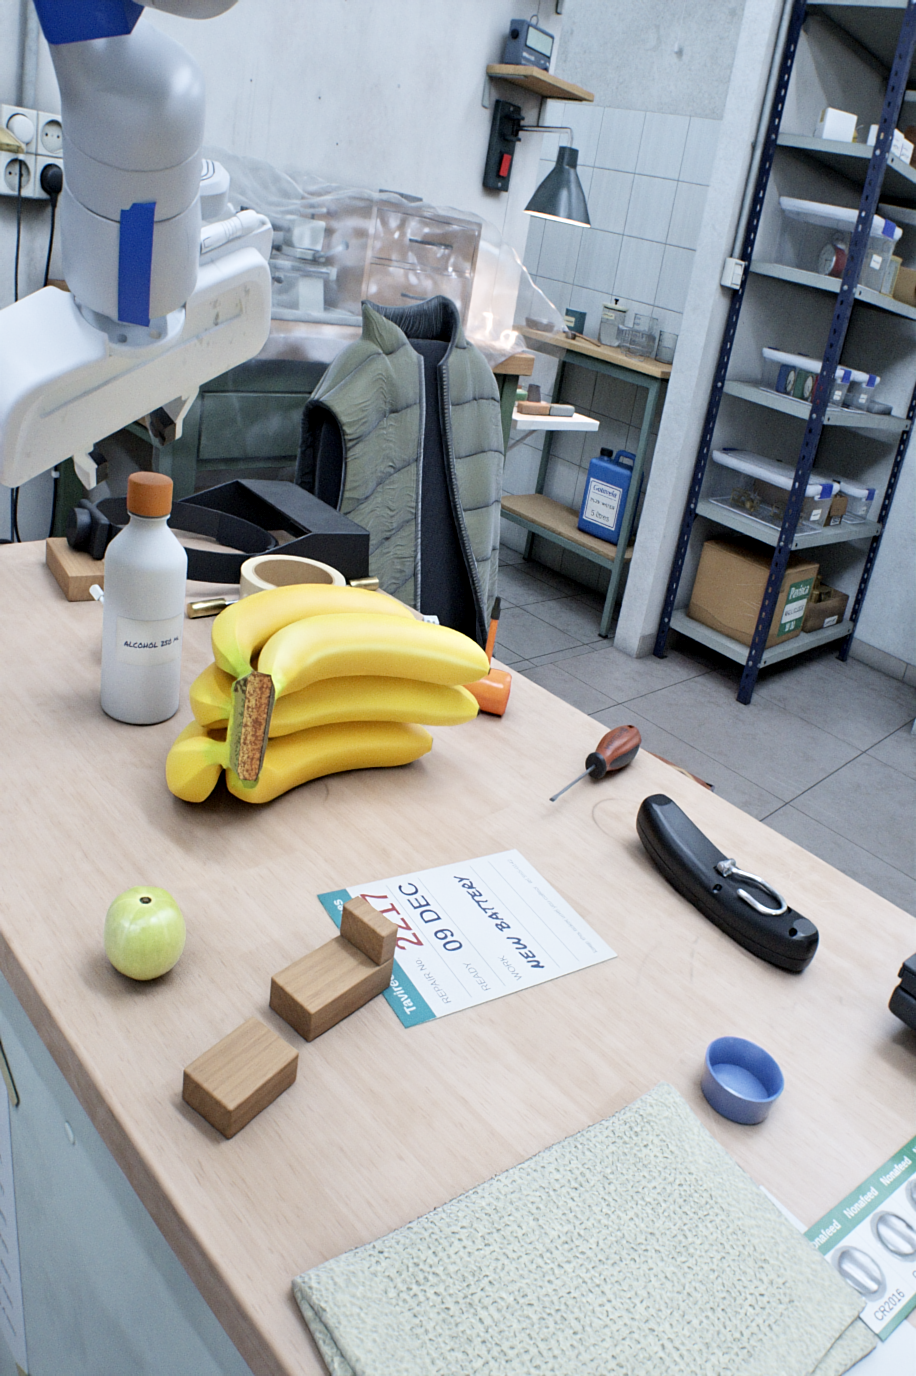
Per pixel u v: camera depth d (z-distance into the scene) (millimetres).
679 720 2929
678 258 3386
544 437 3952
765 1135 449
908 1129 467
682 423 3048
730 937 586
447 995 495
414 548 1297
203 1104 395
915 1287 383
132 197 433
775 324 3237
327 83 1712
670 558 3257
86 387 517
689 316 2969
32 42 1312
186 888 529
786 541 2955
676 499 3151
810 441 2848
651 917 592
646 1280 358
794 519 2925
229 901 527
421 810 649
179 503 1008
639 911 595
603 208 3577
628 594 3298
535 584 3806
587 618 3576
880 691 3543
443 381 1280
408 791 667
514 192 2149
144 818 577
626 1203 390
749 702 3158
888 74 3195
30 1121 547
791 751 2893
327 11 1656
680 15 3222
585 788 720
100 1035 425
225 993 465
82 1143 483
